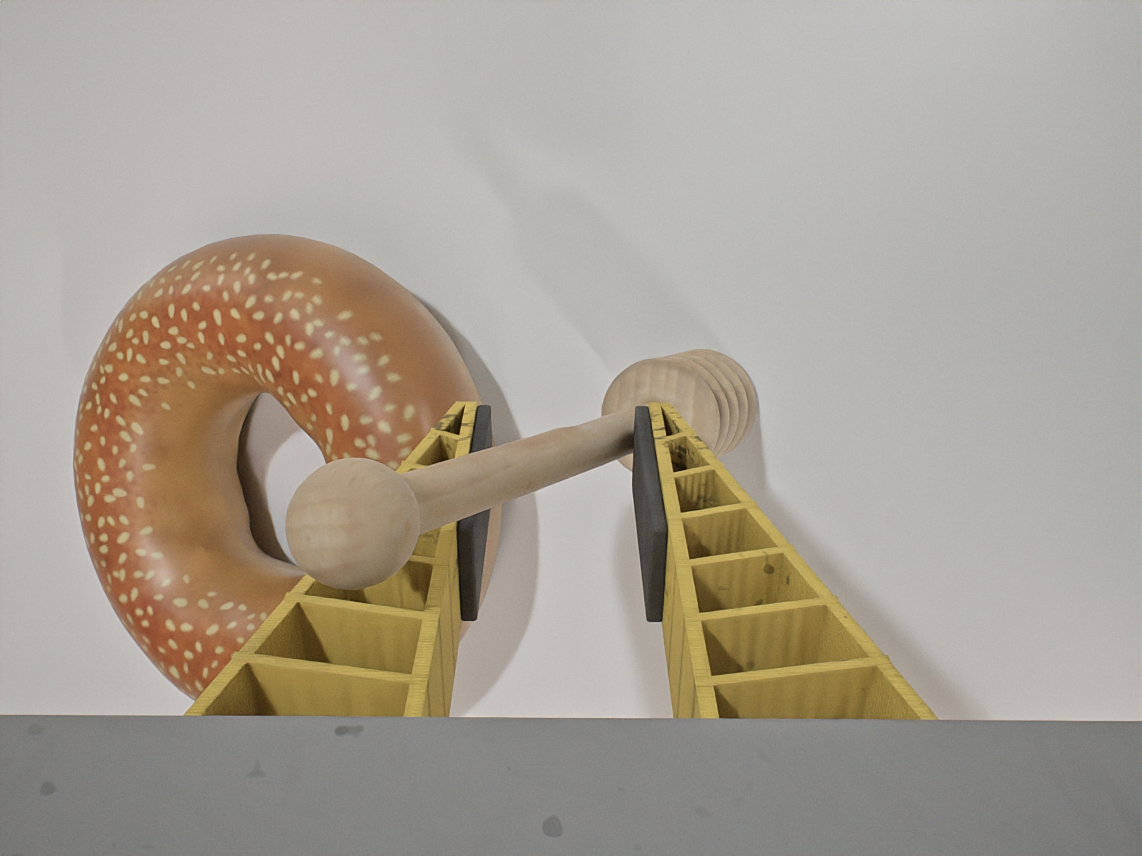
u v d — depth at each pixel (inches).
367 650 4.18
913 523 6.92
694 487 5.12
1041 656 6.67
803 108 6.89
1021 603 6.69
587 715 8.21
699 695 3.66
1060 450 6.47
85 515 8.60
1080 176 6.23
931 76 6.52
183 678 8.24
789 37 6.87
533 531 8.22
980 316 6.58
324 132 8.61
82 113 9.80
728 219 7.21
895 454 6.91
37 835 2.01
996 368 6.57
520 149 7.84
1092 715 6.58
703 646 3.90
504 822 2.05
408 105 8.22
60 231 10.14
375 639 4.14
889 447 6.93
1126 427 6.29
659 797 2.10
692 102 7.22
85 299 10.10
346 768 2.17
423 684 3.70
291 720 2.29
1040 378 6.47
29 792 2.11
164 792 2.11
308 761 2.18
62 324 10.29
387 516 3.61
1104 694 6.54
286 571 8.65
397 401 7.18
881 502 7.00
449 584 4.42
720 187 7.21
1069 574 6.54
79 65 9.74
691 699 3.82
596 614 8.06
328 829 2.03
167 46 9.24
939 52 6.49
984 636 6.81
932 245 6.65
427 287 8.36
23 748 2.21
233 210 9.15
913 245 6.70
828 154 6.86
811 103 6.87
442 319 8.34
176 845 1.99
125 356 8.15
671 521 4.68
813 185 6.93
